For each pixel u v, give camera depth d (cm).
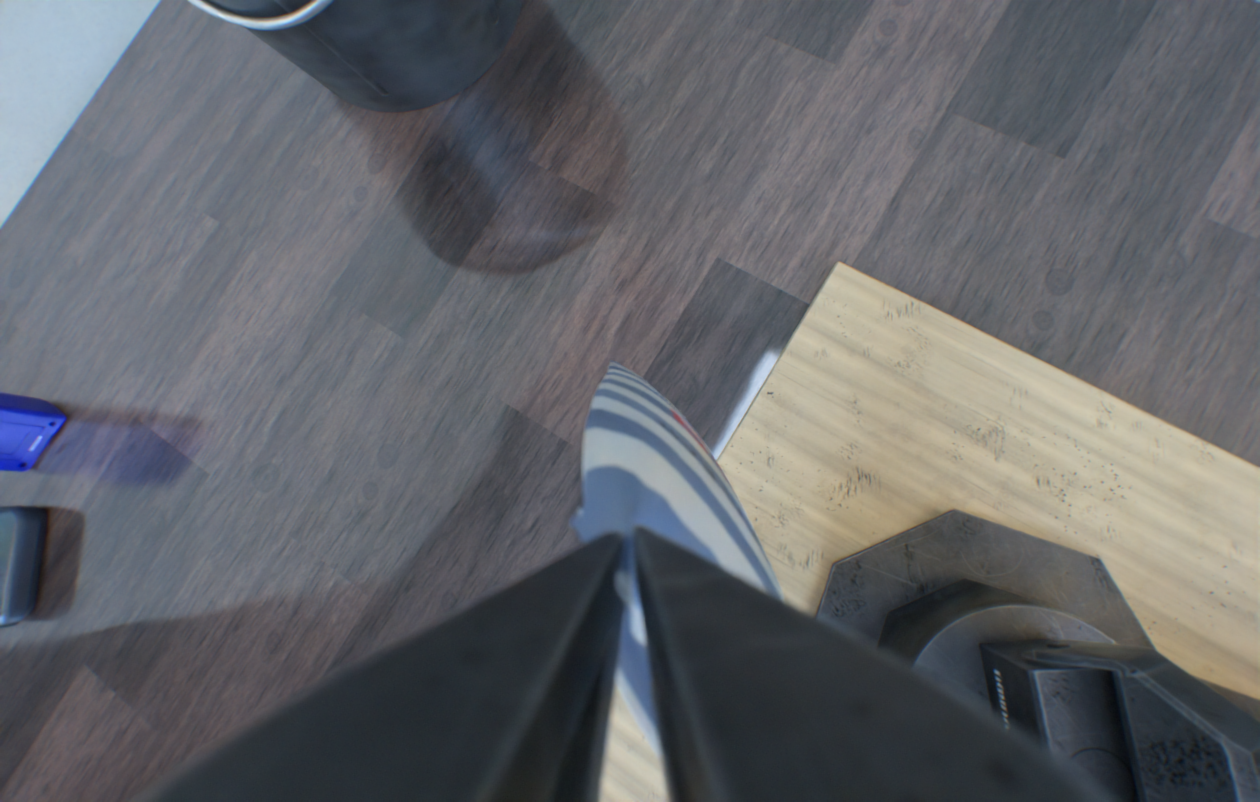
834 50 50.3
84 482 54.9
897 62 49.3
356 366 52.5
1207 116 44.8
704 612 6.0
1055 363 43.6
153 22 62.8
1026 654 28.7
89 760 50.4
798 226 48.3
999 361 42.6
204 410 54.2
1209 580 38.5
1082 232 44.8
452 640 5.6
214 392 54.3
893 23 49.9
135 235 58.6
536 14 55.5
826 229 47.9
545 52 54.7
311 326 53.9
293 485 51.6
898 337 44.0
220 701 49.4
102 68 75.5
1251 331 42.0
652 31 53.3
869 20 50.3
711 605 6.2
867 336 44.4
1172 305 43.0
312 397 52.7
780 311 47.4
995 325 44.7
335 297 54.0
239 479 52.5
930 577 40.2
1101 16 47.2
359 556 49.6
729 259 48.8
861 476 42.8
